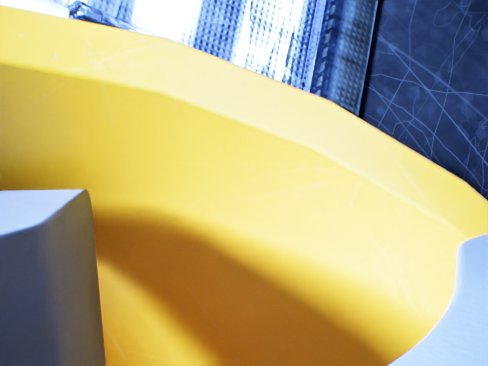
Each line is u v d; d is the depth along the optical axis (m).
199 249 0.172
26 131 0.148
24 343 0.130
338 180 0.156
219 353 0.193
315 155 0.153
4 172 0.155
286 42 0.271
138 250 0.173
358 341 0.182
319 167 0.155
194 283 0.179
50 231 0.133
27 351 0.131
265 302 0.180
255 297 0.179
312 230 0.165
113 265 0.176
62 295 0.139
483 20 0.295
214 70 0.147
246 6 0.267
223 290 0.179
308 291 0.176
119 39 0.142
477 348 0.092
